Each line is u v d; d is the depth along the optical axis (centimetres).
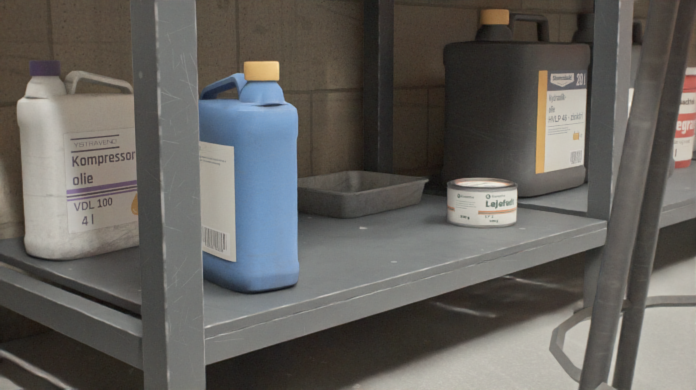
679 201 181.7
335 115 200.2
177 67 91.2
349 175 188.4
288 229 112.2
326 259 130.0
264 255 110.6
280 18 185.7
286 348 147.3
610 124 158.4
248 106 108.0
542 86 182.5
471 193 152.8
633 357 87.7
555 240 148.7
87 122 128.6
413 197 174.6
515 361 141.3
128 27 160.6
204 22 172.2
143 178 93.7
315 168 197.6
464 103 190.0
